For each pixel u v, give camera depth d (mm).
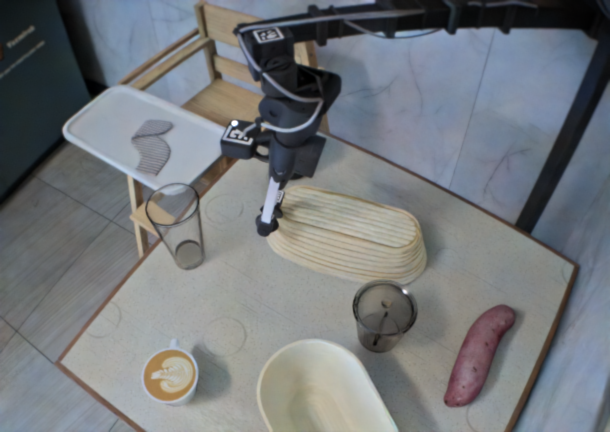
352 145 1054
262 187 1008
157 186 1006
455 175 1483
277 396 797
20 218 1950
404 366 851
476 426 806
